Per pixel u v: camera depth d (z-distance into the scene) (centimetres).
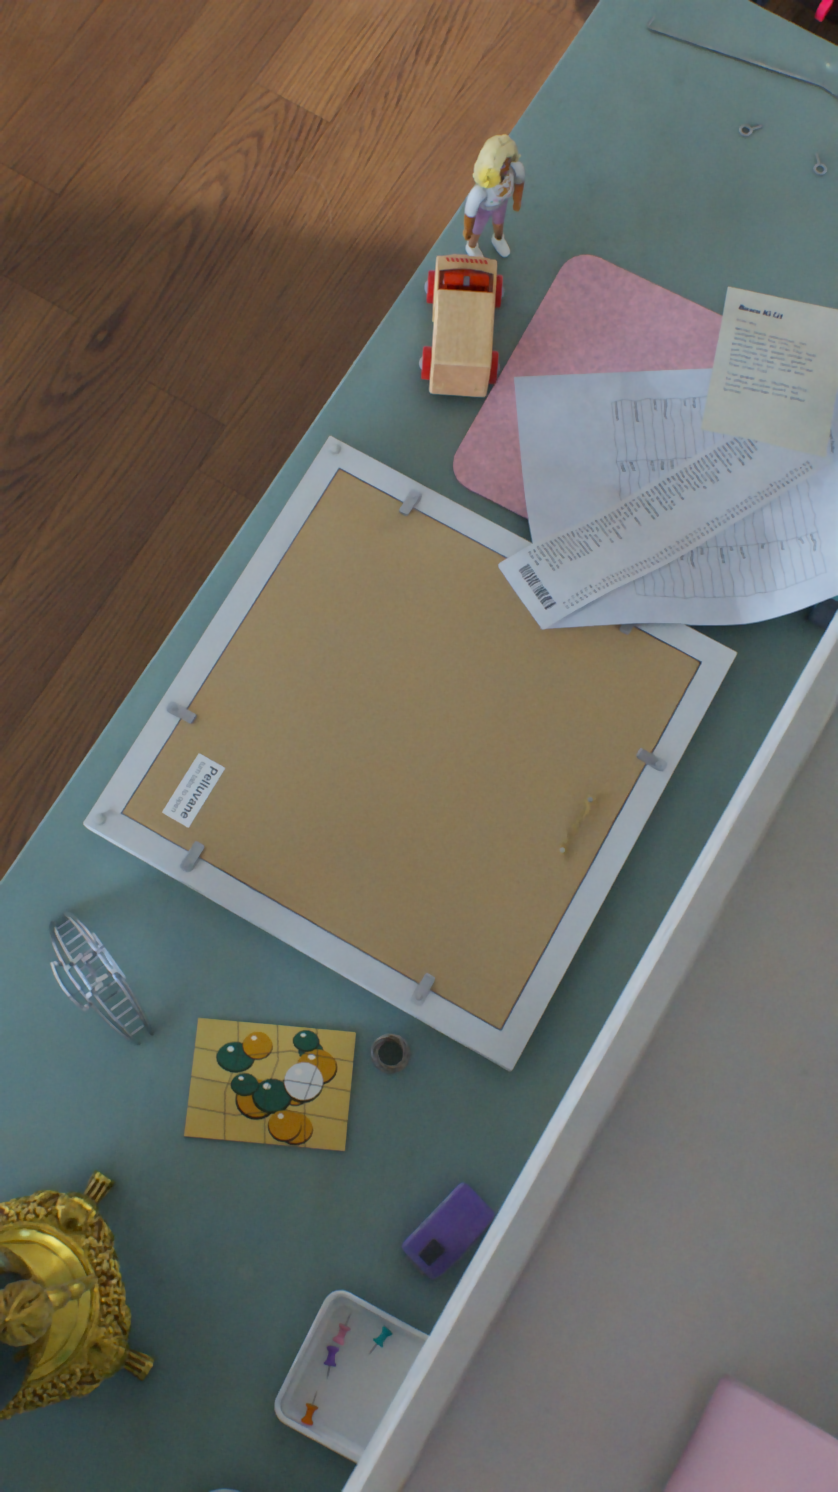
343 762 113.4
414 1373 32.4
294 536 117.8
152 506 206.3
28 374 210.9
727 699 117.3
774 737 35.4
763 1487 28.3
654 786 113.4
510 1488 31.8
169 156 219.9
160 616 202.5
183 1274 106.2
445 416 122.8
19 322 212.8
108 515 205.9
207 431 209.2
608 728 114.4
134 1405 104.0
